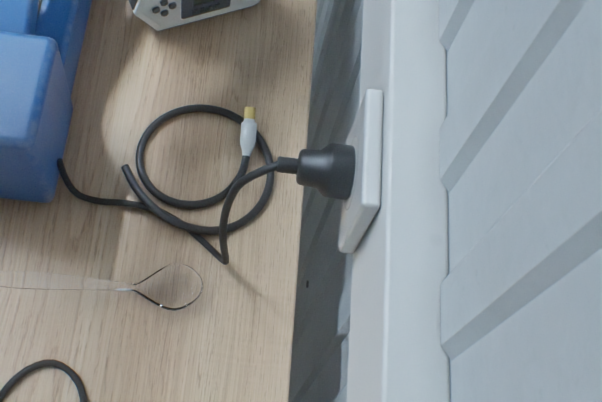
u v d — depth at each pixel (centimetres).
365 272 51.6
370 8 62.6
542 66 35.3
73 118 76.8
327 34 124.1
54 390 66.3
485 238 38.4
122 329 69.0
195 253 72.6
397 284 45.3
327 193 53.1
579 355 28.5
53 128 68.5
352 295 55.5
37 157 64.5
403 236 46.6
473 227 42.3
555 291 31.2
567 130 31.8
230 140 77.8
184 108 77.8
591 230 27.9
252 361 69.2
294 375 114.7
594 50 30.2
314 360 95.0
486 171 41.3
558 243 30.0
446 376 43.5
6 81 64.0
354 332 53.1
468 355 40.7
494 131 40.7
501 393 35.6
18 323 68.2
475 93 42.8
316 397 93.9
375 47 58.0
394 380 43.1
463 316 40.4
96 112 77.3
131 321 69.4
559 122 32.7
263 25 83.8
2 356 66.9
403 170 48.4
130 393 66.9
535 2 35.4
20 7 67.9
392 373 43.2
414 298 45.1
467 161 44.3
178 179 75.4
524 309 34.1
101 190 74.1
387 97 51.1
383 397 42.7
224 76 80.7
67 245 71.5
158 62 80.4
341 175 52.3
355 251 56.4
